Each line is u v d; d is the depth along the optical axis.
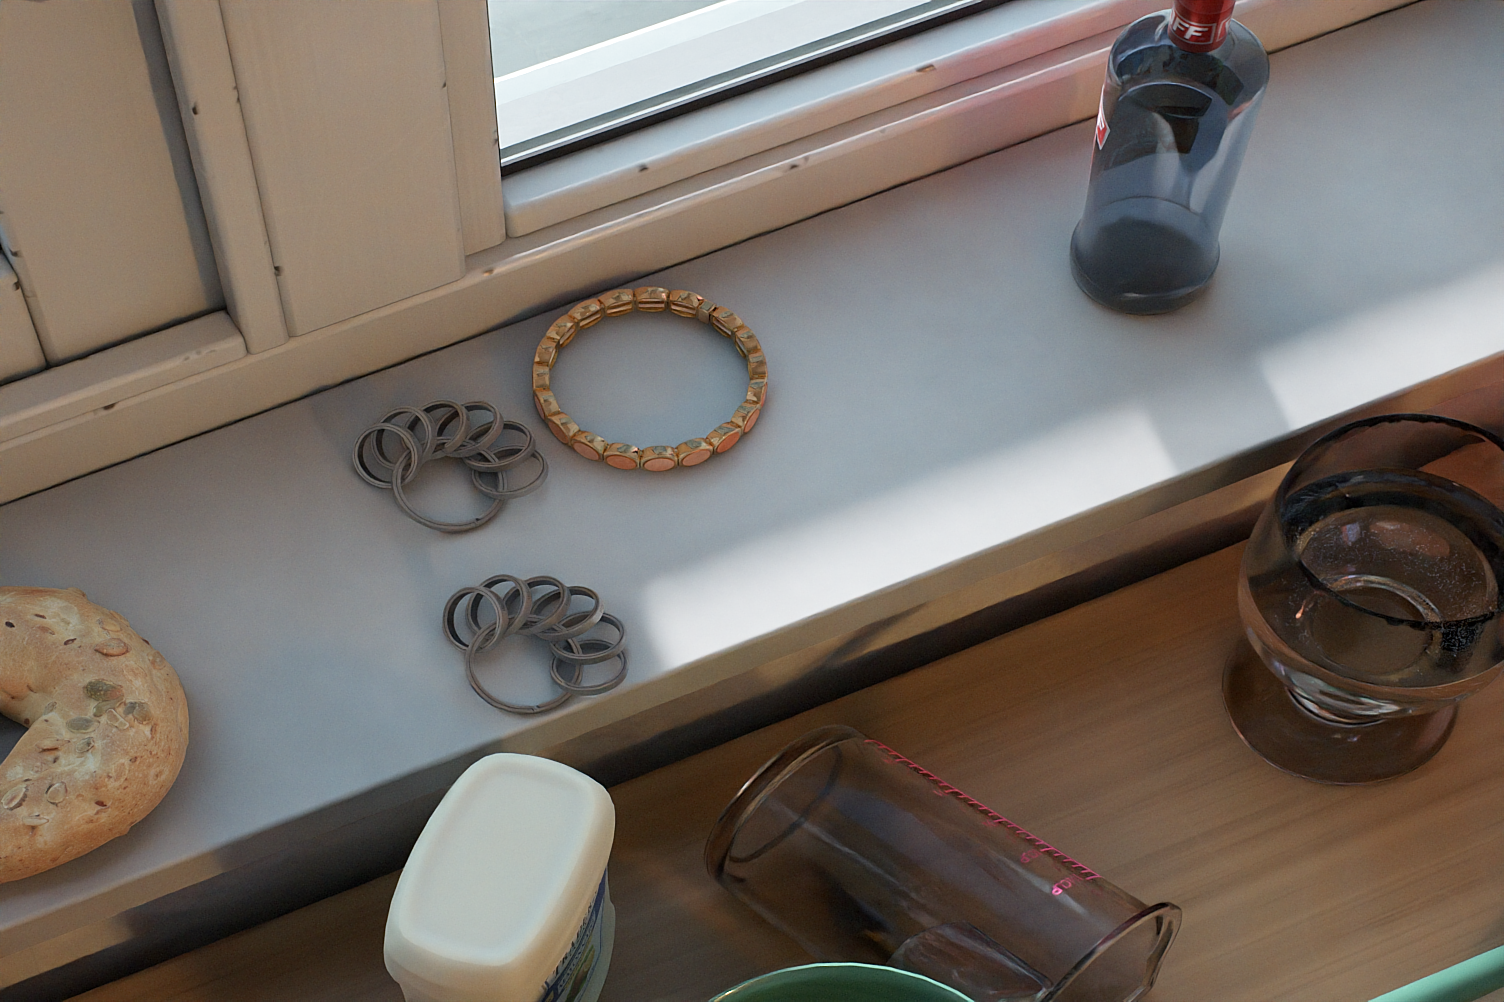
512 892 0.869
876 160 1.006
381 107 0.872
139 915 1.010
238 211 0.886
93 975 1.036
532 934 0.862
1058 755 1.048
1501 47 1.053
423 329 0.980
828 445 0.978
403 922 0.863
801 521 0.965
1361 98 1.042
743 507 0.967
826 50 0.985
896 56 0.991
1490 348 0.998
